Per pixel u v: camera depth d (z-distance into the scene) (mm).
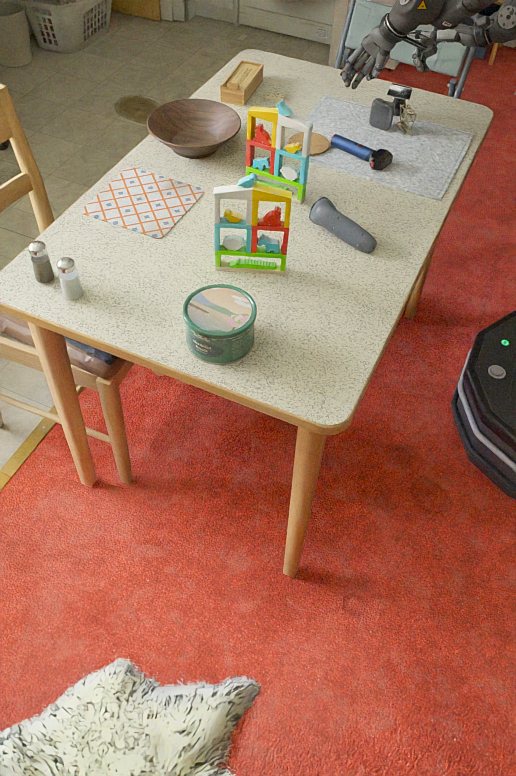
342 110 1806
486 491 1947
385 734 1532
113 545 1806
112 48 3610
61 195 2768
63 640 1644
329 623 1692
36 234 2606
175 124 1691
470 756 1507
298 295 1352
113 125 3118
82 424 1726
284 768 1482
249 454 2003
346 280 1384
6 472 1933
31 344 1644
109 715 1489
